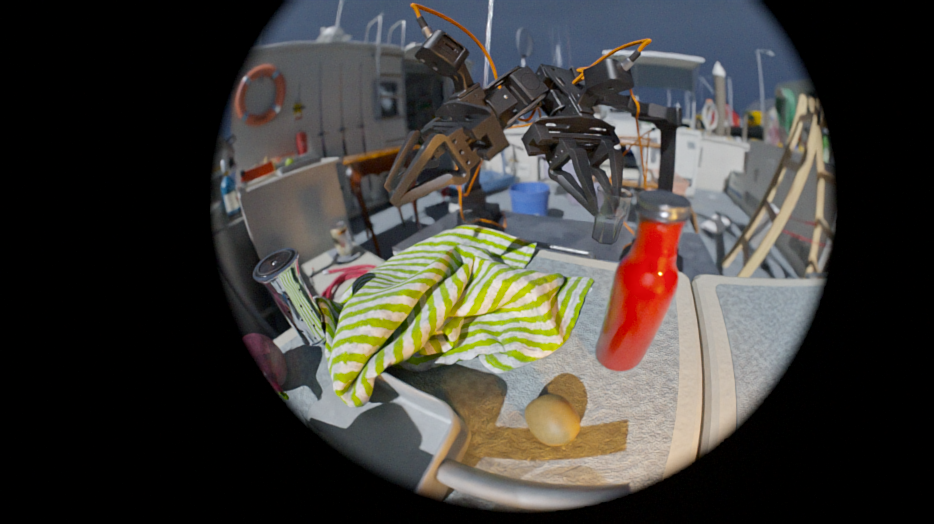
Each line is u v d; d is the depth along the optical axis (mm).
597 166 321
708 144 2503
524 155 3208
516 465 92
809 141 372
